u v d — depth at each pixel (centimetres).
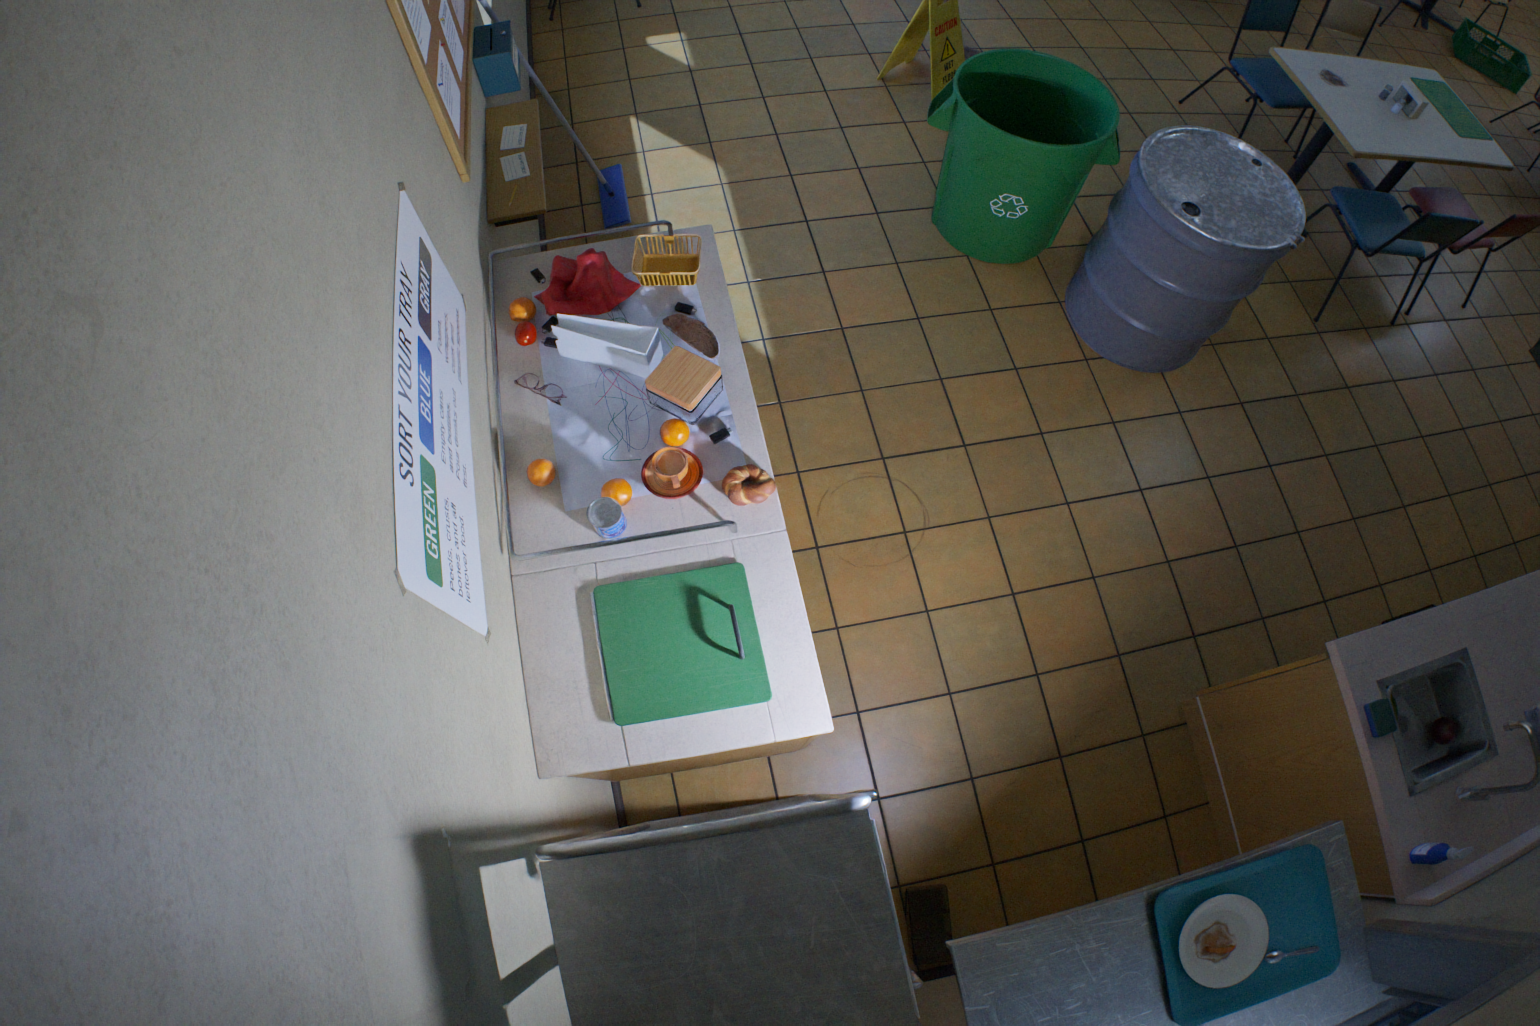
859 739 258.4
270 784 65.7
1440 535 282.9
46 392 45.3
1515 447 299.2
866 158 353.0
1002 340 315.0
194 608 60.5
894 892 239.7
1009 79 288.3
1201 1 420.8
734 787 252.8
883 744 257.7
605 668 169.1
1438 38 433.8
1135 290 272.9
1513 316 329.2
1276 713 206.1
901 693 263.9
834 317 318.7
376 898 79.2
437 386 146.4
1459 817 159.2
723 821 116.7
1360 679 174.1
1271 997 142.8
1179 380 308.9
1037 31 396.6
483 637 146.9
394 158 136.3
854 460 295.2
